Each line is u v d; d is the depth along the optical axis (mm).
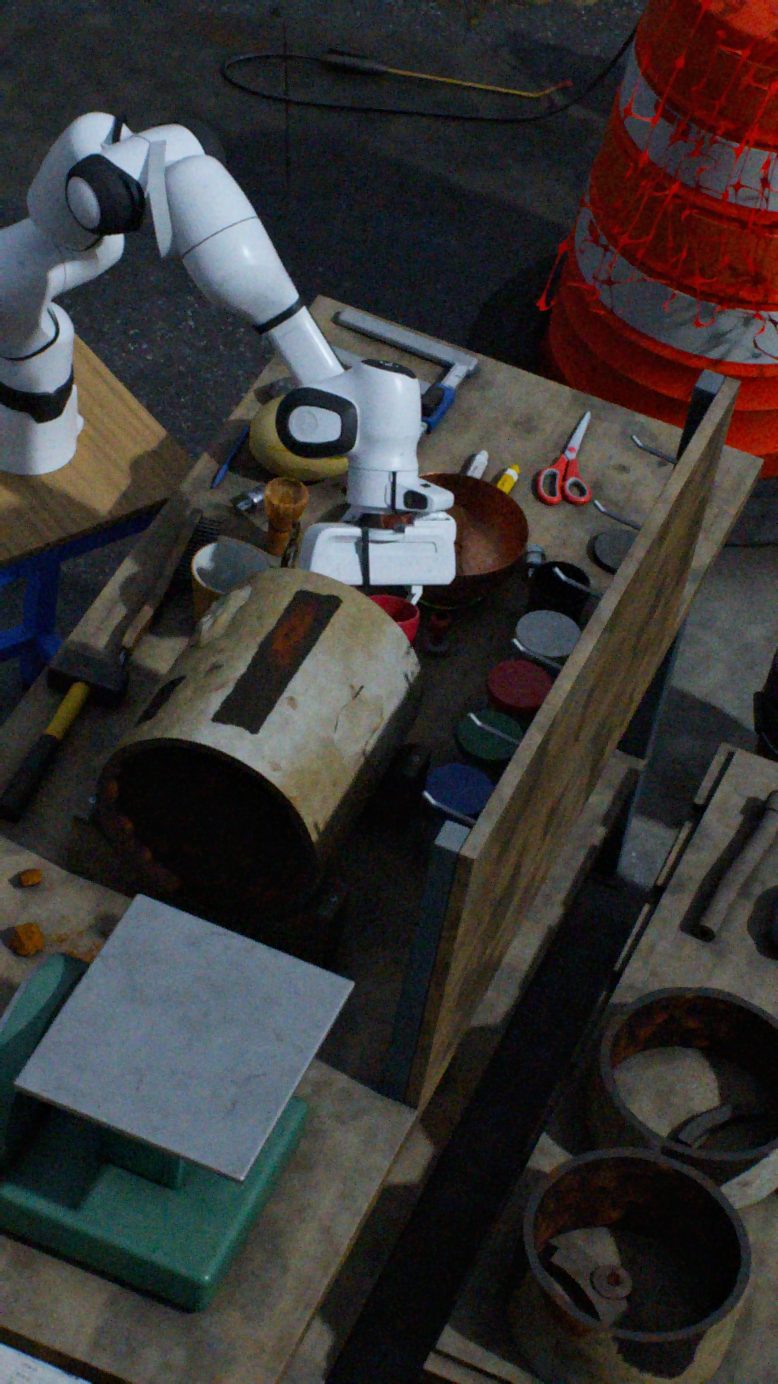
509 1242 4395
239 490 4703
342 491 4312
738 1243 4259
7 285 4575
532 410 4907
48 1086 3583
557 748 3967
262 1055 3649
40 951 4078
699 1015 4615
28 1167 3763
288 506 4540
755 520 6069
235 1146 3559
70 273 4635
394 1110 3979
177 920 3766
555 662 4416
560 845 4324
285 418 4269
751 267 5810
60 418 4819
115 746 4330
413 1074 3945
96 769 4298
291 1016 3691
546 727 3833
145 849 4112
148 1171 3759
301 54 6903
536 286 6440
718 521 4789
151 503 4837
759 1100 4614
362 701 4056
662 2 5699
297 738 3969
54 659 4366
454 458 4811
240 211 4277
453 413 4879
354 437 4250
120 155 4328
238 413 4817
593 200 6002
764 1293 4393
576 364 6143
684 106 5703
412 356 4958
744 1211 4480
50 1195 3740
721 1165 4402
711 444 4269
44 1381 4333
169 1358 3703
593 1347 4160
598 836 5128
